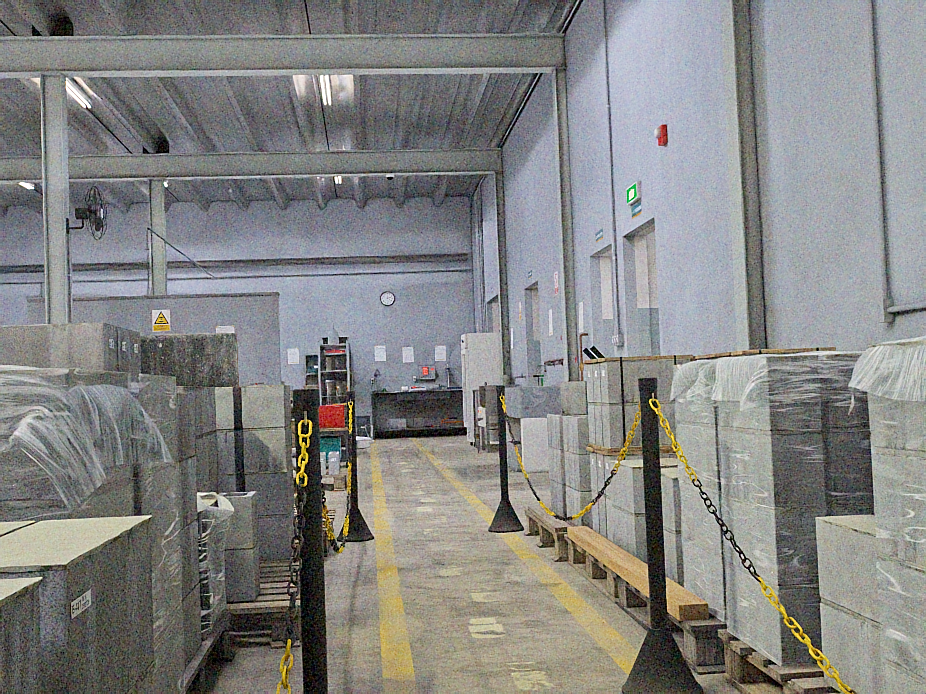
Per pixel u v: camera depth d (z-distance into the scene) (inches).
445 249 799.41
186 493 116.70
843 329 183.77
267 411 185.13
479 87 489.39
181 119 525.07
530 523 242.34
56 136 400.32
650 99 299.82
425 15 396.85
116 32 422.36
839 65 181.78
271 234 787.60
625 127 329.00
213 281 782.15
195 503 122.40
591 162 379.02
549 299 474.92
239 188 730.72
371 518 287.07
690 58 262.66
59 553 41.94
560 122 418.91
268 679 127.82
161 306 469.07
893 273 165.74
